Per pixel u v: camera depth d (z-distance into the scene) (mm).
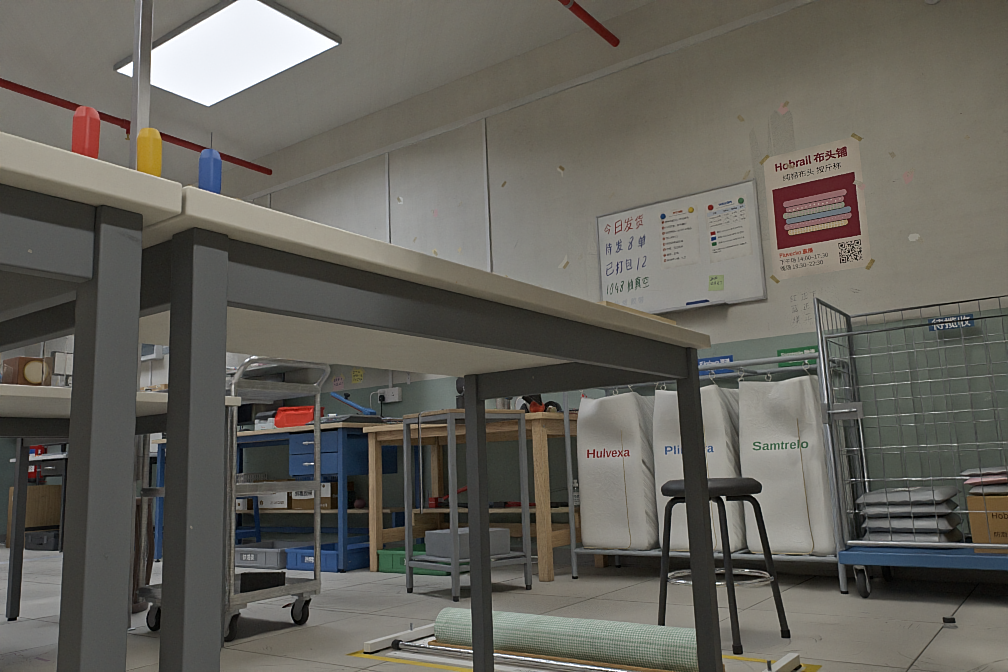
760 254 3749
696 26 4092
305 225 802
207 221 713
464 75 4970
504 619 2213
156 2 4093
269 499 5195
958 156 3327
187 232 730
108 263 654
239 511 5335
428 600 3205
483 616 1843
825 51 3696
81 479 627
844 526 2884
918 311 3349
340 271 874
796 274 3657
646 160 4173
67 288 691
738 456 3423
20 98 5049
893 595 2911
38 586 4202
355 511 4714
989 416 3161
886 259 3443
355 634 2587
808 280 3624
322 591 3572
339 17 4288
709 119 3993
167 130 5586
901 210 3431
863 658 2033
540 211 4531
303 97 5176
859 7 3629
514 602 3075
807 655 2084
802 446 3157
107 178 640
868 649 2124
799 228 3672
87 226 652
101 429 632
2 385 1988
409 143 5169
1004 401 3138
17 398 2066
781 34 3827
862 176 3539
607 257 4230
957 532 2997
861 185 3536
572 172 4434
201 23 4233
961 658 2000
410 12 4267
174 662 669
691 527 1578
